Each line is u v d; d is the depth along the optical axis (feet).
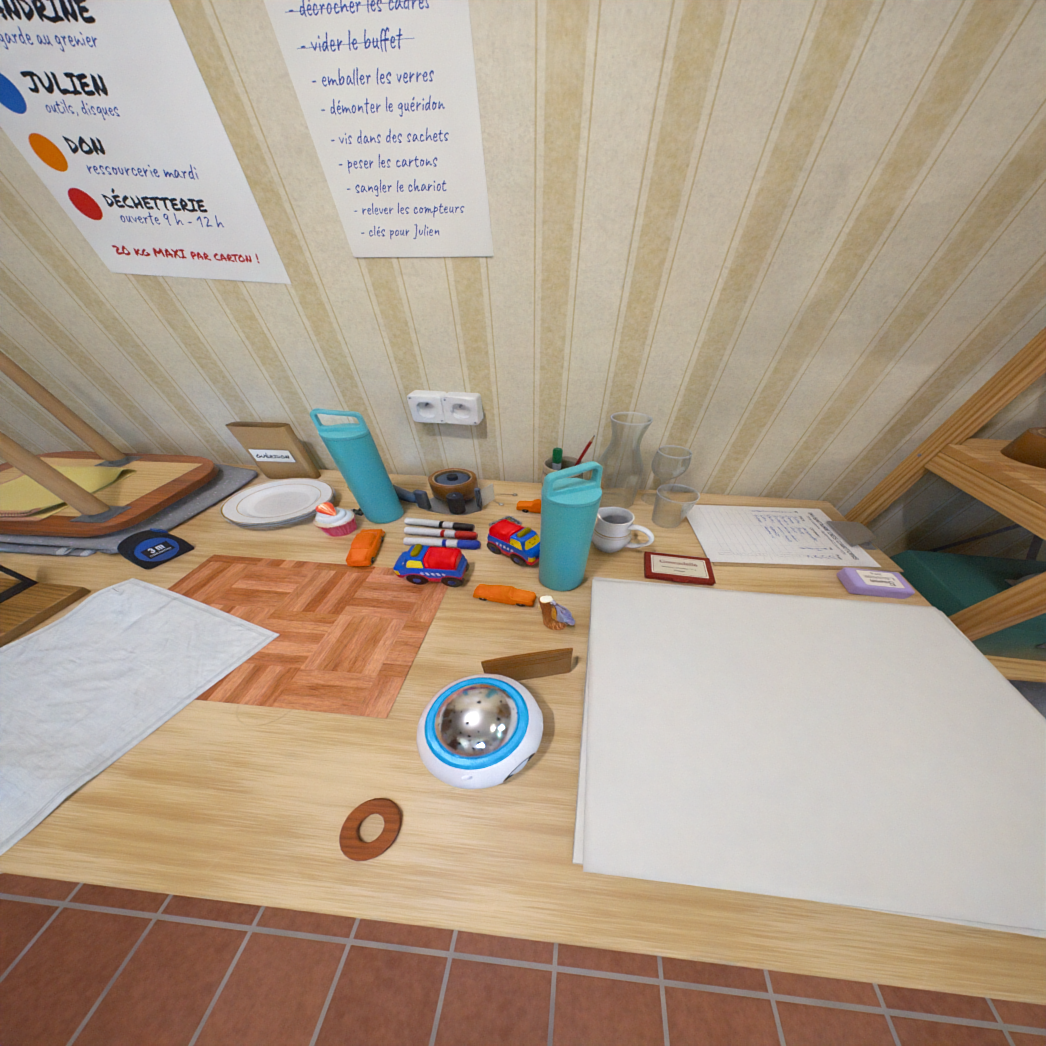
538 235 1.619
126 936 2.287
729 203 1.483
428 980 2.177
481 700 1.025
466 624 1.652
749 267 1.645
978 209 1.435
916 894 0.904
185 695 1.344
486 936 2.326
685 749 1.164
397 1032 2.027
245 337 2.109
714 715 1.256
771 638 1.528
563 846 1.027
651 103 1.295
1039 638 2.058
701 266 1.657
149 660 1.456
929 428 2.192
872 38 1.153
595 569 1.977
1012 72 1.180
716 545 2.155
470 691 1.062
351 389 2.321
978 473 1.852
